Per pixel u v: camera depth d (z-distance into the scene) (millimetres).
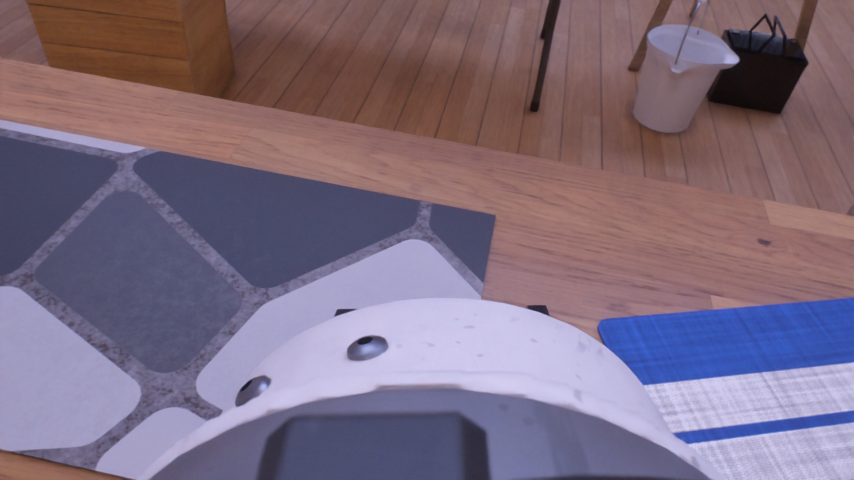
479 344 88
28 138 442
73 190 409
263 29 2327
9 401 299
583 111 2127
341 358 88
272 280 370
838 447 326
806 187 1931
